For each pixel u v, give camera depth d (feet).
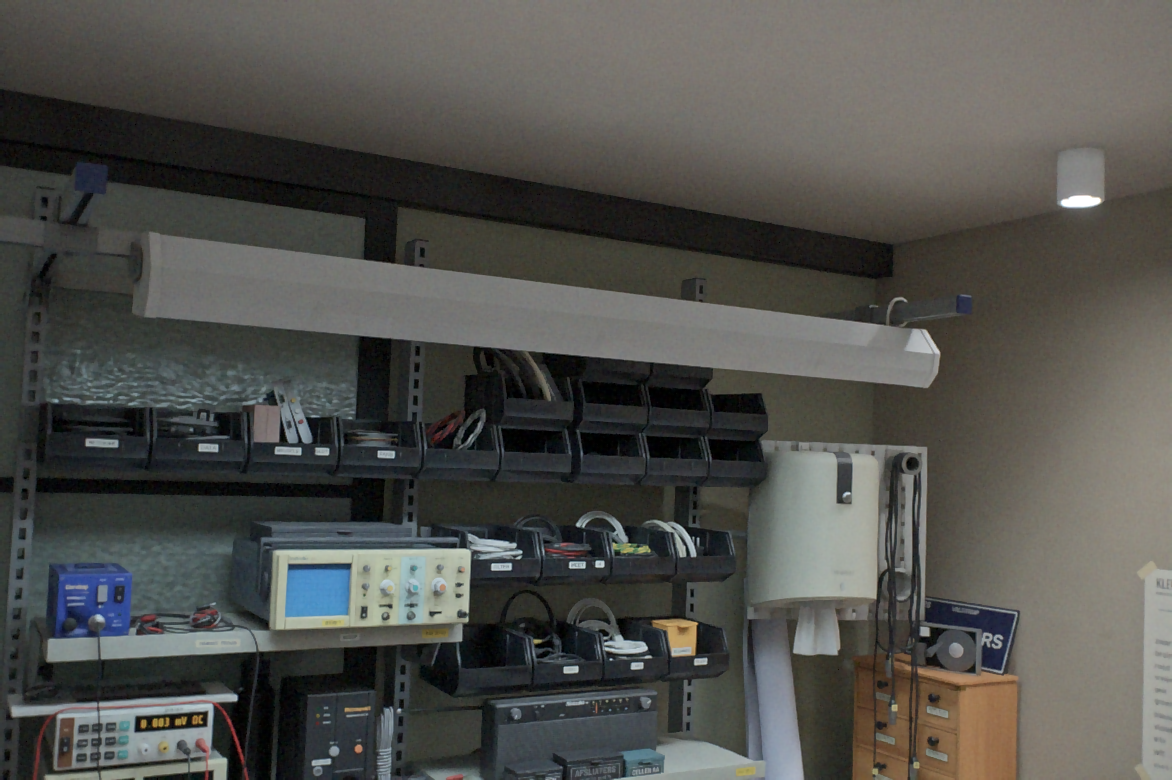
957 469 8.951
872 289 9.860
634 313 5.490
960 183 7.621
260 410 6.261
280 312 4.638
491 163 7.547
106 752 5.443
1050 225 8.332
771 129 6.569
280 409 6.315
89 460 5.755
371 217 7.431
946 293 9.166
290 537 6.083
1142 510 7.551
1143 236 7.671
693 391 7.792
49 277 6.147
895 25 4.985
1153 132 6.365
